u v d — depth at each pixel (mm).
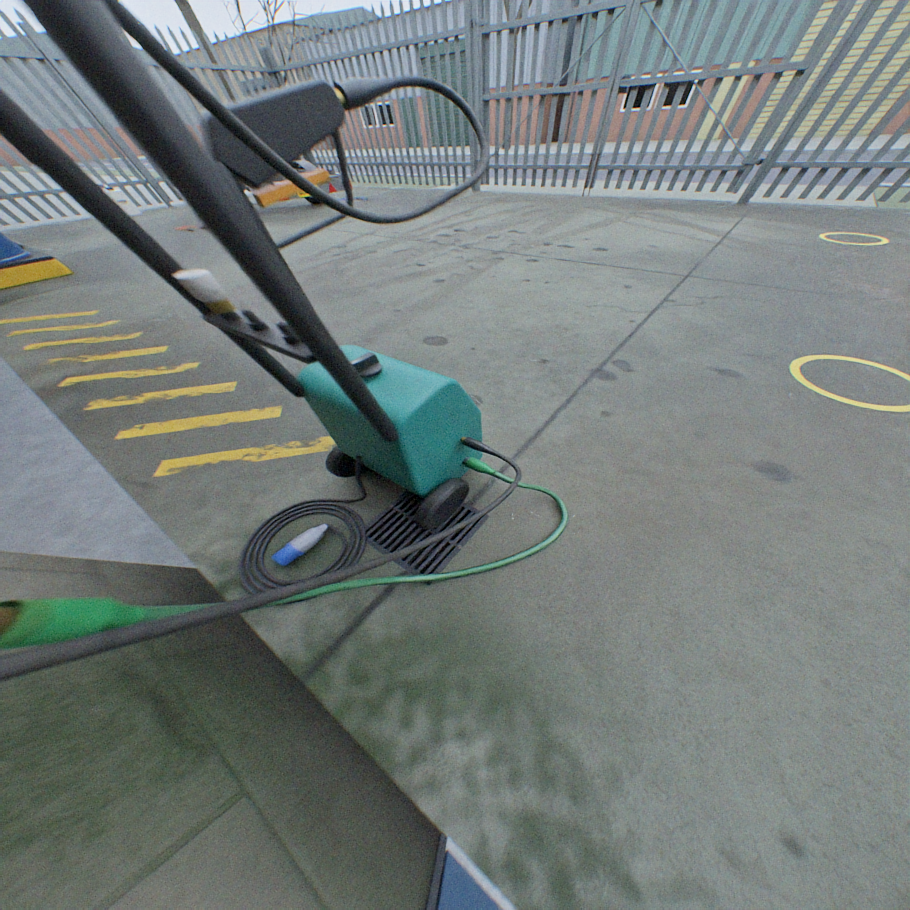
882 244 2079
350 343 1389
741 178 3065
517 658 545
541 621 584
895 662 521
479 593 624
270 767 354
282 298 208
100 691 320
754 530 695
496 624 584
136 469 899
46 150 217
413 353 1305
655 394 1049
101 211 250
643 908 368
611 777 442
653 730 474
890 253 1947
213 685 413
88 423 1057
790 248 2095
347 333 1459
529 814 421
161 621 149
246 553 703
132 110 124
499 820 419
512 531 716
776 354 1192
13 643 181
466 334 1406
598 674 525
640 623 576
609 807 423
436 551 690
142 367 1310
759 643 547
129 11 145
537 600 610
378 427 384
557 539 698
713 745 461
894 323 1324
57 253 2815
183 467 897
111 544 732
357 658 554
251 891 247
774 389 1043
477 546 694
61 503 823
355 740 478
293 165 3923
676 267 1920
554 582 633
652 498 763
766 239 2263
